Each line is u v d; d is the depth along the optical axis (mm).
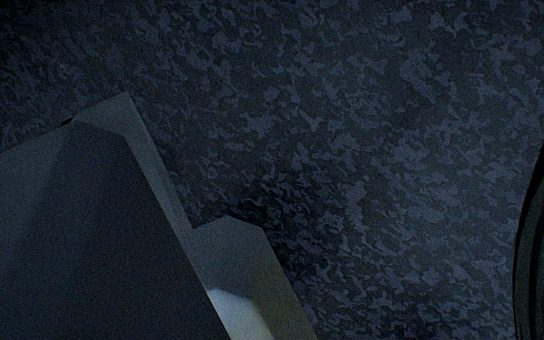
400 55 196
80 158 54
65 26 223
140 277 52
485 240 212
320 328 245
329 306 240
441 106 199
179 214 102
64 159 53
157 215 57
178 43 214
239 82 214
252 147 222
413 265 223
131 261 52
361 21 195
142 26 215
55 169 52
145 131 128
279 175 224
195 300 58
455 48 191
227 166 228
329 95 207
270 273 75
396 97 202
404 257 223
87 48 224
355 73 202
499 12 184
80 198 51
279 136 218
